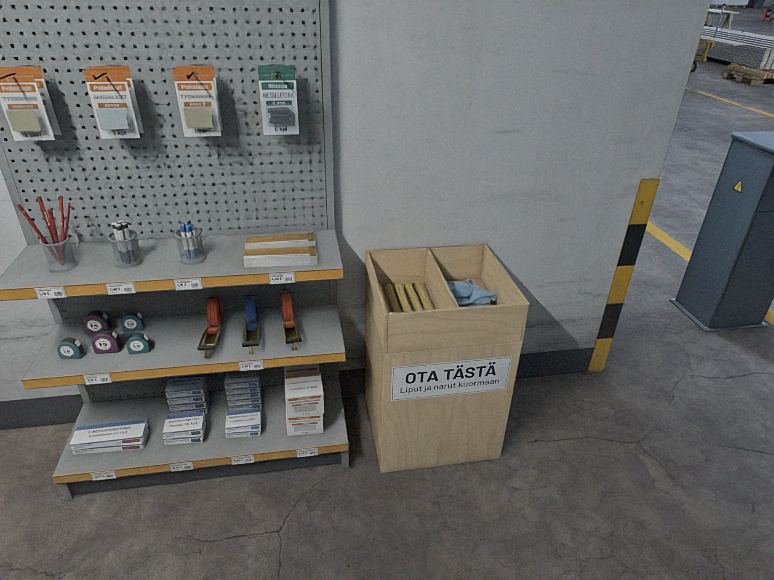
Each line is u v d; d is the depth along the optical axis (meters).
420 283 2.200
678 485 2.147
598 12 1.835
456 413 2.060
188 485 2.094
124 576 1.784
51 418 2.319
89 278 1.689
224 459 2.027
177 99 1.713
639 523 1.997
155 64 1.652
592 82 1.957
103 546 1.872
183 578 1.783
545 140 2.042
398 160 1.986
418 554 1.874
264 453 2.044
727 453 2.294
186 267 1.762
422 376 1.934
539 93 1.945
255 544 1.891
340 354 1.933
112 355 1.890
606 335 2.606
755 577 1.831
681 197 4.805
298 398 2.028
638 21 1.873
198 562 1.831
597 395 2.583
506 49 1.847
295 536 1.921
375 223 2.102
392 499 2.061
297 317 2.113
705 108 7.816
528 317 2.474
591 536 1.948
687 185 5.070
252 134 1.806
